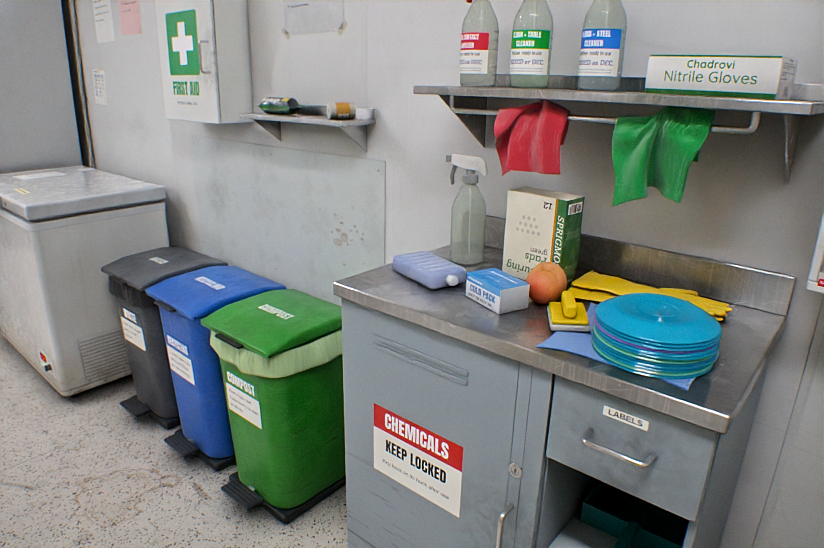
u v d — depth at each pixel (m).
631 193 1.011
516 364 0.970
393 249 1.756
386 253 1.780
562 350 0.927
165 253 2.293
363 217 1.805
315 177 1.912
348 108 1.627
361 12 1.620
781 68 0.847
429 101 1.538
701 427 0.784
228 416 1.972
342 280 1.231
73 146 3.088
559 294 1.096
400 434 1.211
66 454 2.051
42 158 2.982
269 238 2.169
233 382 1.727
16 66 2.790
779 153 1.036
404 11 1.522
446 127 1.521
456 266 1.223
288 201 2.039
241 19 1.938
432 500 1.193
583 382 0.879
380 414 1.239
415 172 1.628
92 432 2.188
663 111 0.955
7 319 2.724
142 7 2.419
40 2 2.802
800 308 1.071
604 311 0.909
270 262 2.202
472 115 1.383
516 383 0.979
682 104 0.911
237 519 1.775
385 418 1.231
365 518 1.372
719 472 0.884
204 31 1.895
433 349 1.090
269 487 1.768
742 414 0.944
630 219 1.254
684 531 1.137
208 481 1.942
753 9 1.007
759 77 0.868
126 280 2.061
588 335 0.982
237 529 1.735
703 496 0.822
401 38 1.549
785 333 1.098
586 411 0.901
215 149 2.276
